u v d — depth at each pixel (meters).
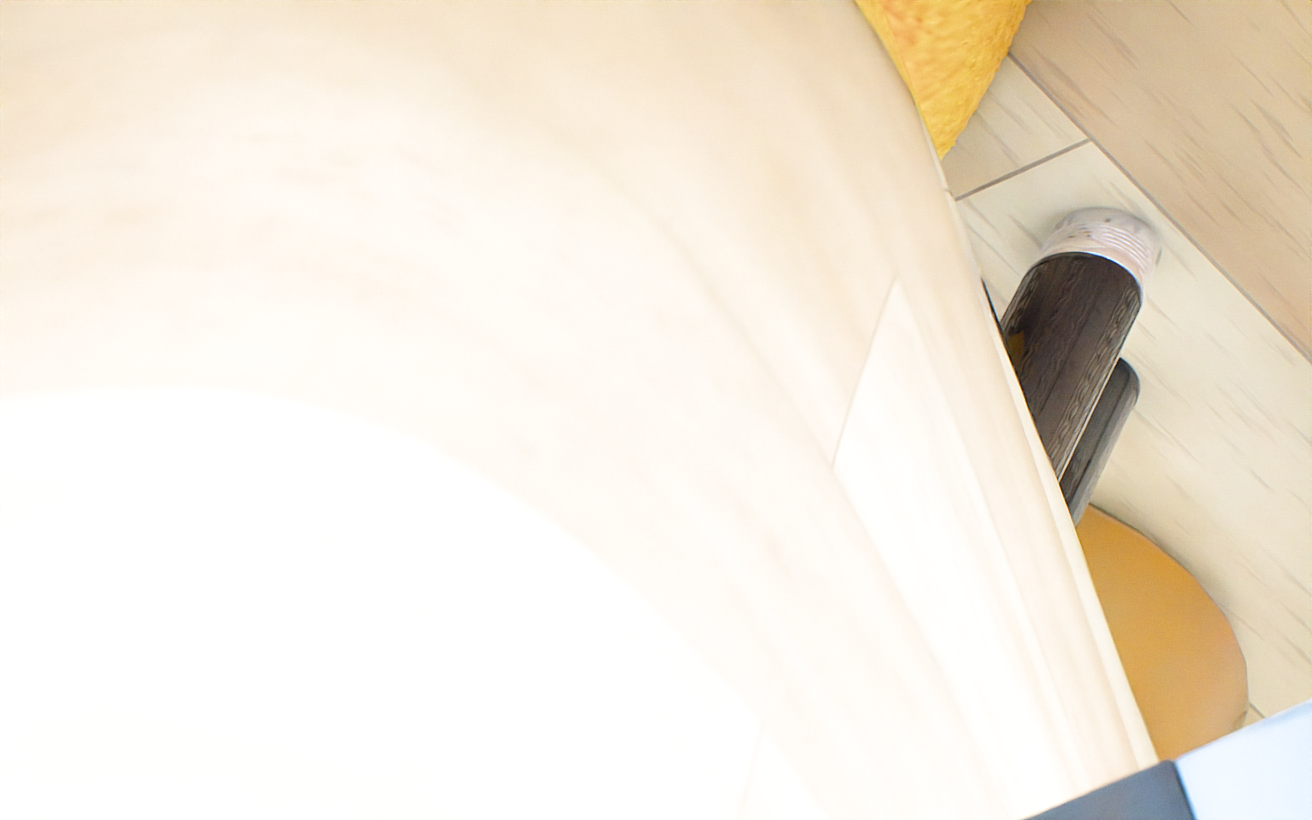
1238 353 0.365
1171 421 0.376
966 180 0.359
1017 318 0.342
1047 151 0.352
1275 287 0.356
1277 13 0.329
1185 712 0.379
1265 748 0.086
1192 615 0.386
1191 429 0.376
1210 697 0.386
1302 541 0.384
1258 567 0.389
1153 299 0.363
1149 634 0.379
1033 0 0.337
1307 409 0.368
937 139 0.330
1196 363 0.368
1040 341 0.337
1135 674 0.374
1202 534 0.388
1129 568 0.382
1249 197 0.348
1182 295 0.361
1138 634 0.378
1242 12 0.330
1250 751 0.087
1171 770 0.088
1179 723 0.378
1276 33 0.331
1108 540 0.383
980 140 0.354
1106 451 0.364
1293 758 0.085
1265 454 0.375
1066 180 0.354
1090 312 0.342
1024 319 0.341
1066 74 0.343
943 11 0.314
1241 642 0.400
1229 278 0.357
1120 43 0.338
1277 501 0.380
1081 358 0.337
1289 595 0.391
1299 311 0.357
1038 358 0.335
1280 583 0.390
